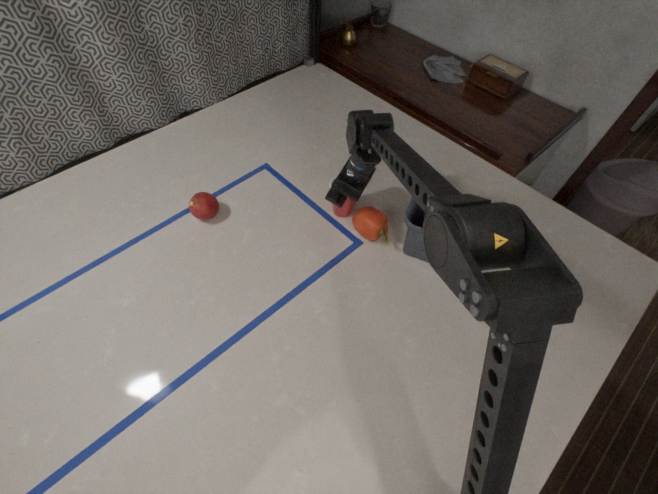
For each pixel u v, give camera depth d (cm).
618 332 77.9
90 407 66.2
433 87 136.8
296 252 87.7
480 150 115.5
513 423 33.4
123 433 63.9
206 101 119.7
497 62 134.3
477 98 133.3
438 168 106.7
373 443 64.1
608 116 123.6
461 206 35.3
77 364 70.6
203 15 102.9
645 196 161.7
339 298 80.7
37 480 59.5
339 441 64.2
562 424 66.9
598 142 129.7
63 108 93.8
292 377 70.4
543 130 123.2
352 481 60.7
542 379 71.6
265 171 103.8
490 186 102.9
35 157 95.7
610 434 146.6
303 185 101.0
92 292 79.8
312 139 112.8
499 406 32.2
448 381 70.8
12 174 94.3
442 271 35.1
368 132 64.5
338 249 88.5
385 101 136.4
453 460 63.0
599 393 156.0
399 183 102.6
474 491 38.7
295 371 71.1
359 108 123.2
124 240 88.2
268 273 84.0
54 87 89.4
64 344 72.9
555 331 77.6
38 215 92.0
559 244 91.5
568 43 121.0
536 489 60.8
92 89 96.6
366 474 61.4
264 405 67.3
